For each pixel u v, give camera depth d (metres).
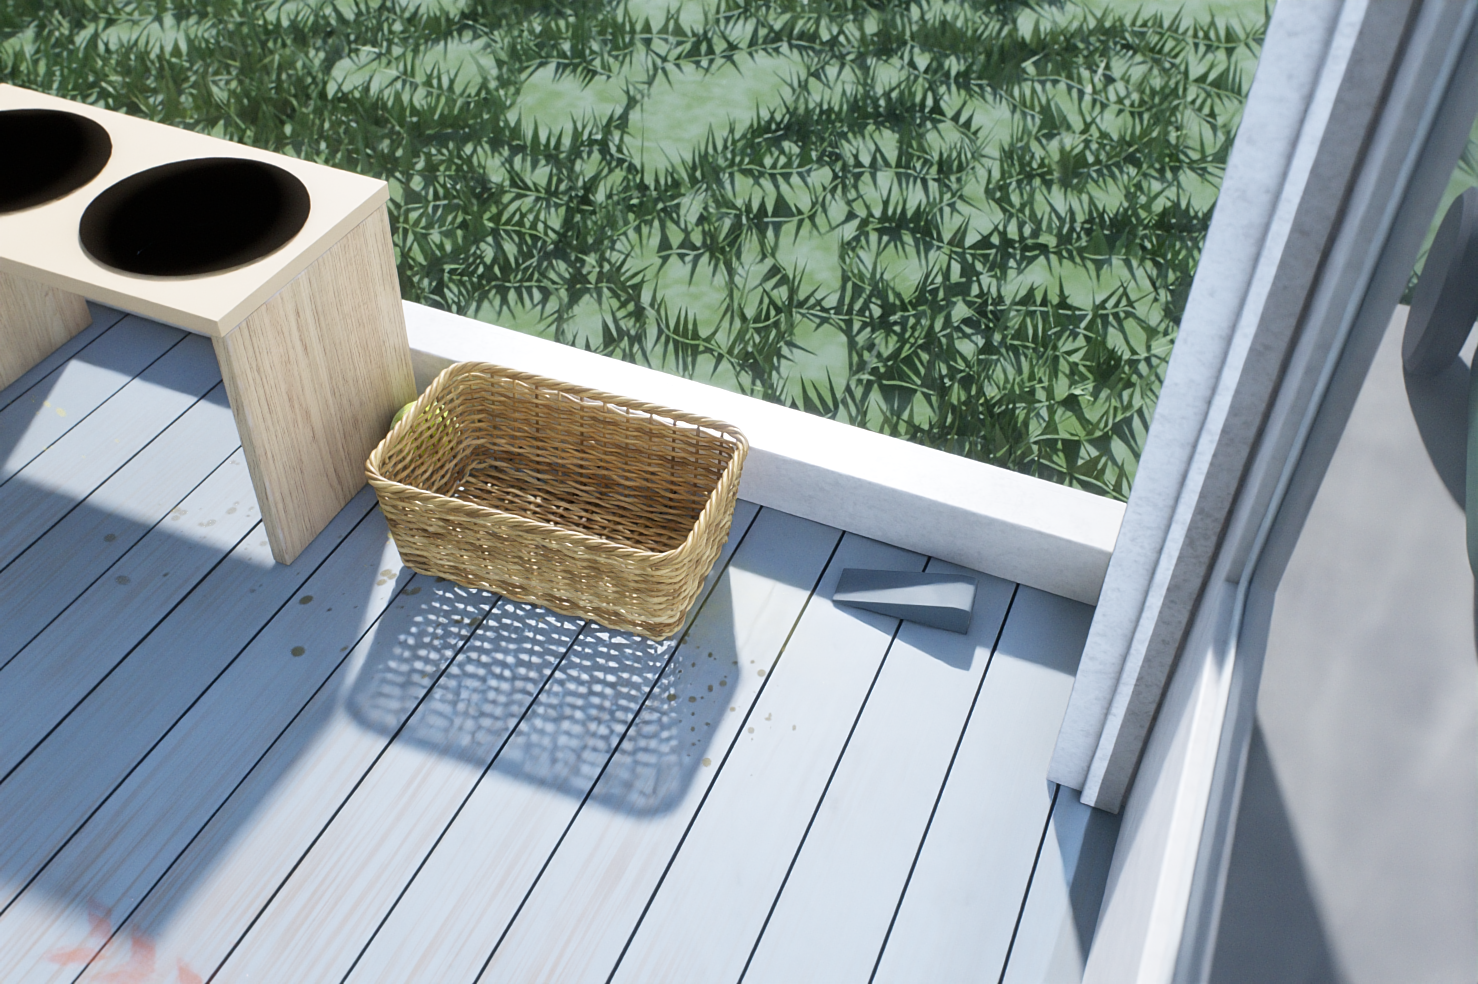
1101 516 1.206
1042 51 2.446
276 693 1.124
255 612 1.189
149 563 1.227
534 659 1.158
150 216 1.199
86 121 1.261
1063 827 1.051
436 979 0.944
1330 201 0.701
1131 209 2.027
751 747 1.098
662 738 1.101
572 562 1.121
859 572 1.235
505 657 1.159
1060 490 1.230
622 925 0.978
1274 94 0.690
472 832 1.032
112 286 1.073
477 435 1.305
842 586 1.225
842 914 0.990
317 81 2.277
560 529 1.104
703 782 1.071
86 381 1.416
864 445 1.268
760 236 1.957
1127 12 2.515
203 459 1.333
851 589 1.220
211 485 1.305
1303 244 0.721
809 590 1.227
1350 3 0.640
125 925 0.967
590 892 0.997
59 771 1.062
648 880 1.006
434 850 1.019
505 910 0.985
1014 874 1.019
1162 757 0.828
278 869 1.003
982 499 1.218
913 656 1.173
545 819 1.042
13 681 1.124
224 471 1.320
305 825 1.032
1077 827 1.051
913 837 1.040
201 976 0.941
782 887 1.014
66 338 1.458
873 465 1.248
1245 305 0.755
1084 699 1.010
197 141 1.245
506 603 1.205
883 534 1.265
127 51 2.268
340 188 1.191
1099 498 1.224
